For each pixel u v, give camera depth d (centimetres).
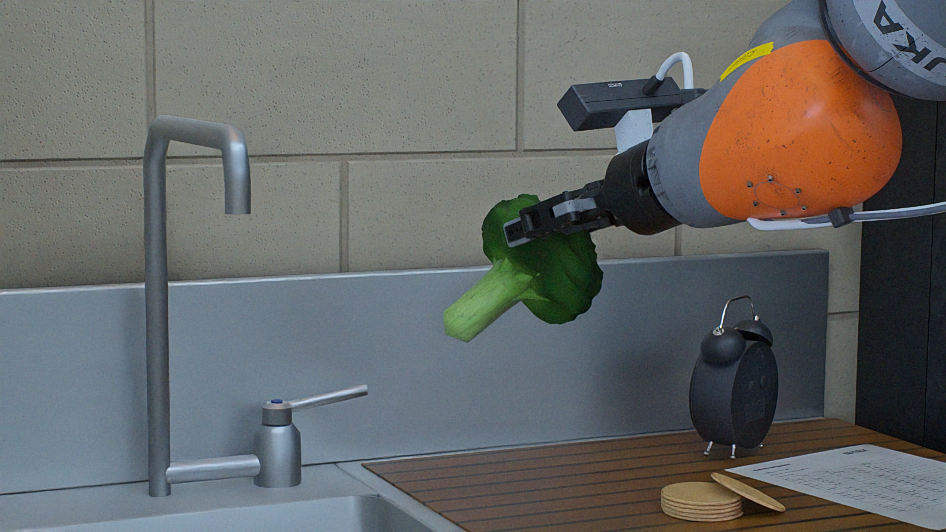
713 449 190.4
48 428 171.1
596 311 194.6
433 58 185.4
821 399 208.6
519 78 189.8
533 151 191.5
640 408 198.5
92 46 170.6
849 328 211.8
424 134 186.0
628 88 144.9
